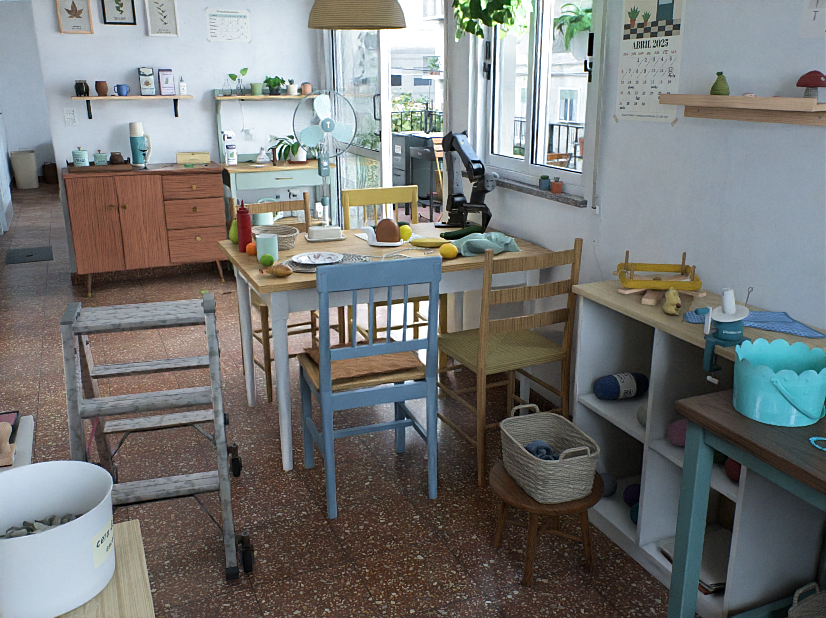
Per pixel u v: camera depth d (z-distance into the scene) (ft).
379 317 15.612
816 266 6.668
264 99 18.251
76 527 2.656
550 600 7.295
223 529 7.455
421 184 26.368
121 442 8.928
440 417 10.024
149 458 10.000
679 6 7.746
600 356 8.327
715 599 6.916
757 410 5.189
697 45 7.594
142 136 17.366
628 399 8.264
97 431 8.551
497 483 7.506
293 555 7.986
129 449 10.241
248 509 8.824
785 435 5.014
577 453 7.601
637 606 7.214
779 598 6.893
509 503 7.237
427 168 26.284
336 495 9.099
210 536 8.322
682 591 5.844
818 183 6.552
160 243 17.244
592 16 9.201
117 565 2.979
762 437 4.988
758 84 6.989
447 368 10.123
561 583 7.533
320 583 7.551
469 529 8.415
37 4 16.321
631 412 7.952
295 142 18.781
